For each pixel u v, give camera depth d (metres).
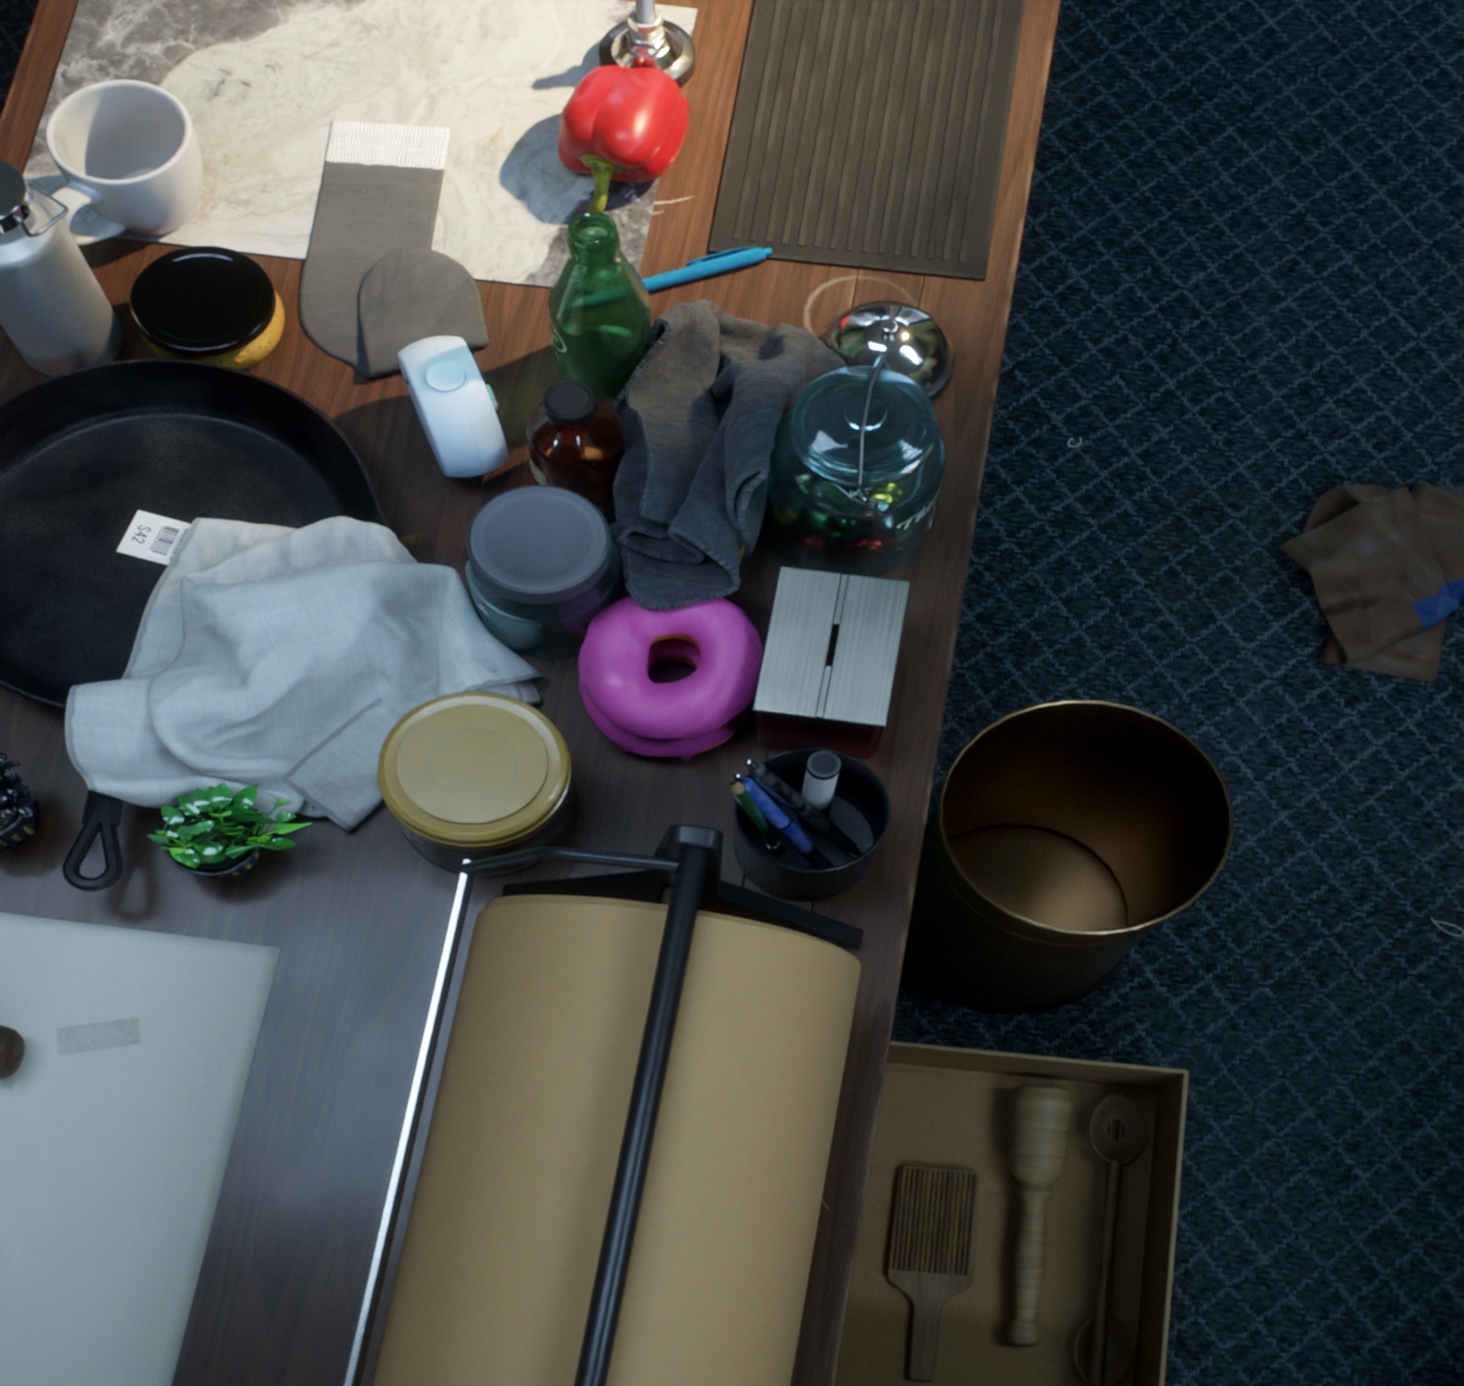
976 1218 2.341
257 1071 1.448
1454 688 2.525
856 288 1.622
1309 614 2.551
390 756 1.402
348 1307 1.403
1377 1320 2.314
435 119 1.661
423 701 1.517
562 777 1.398
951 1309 2.313
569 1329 1.186
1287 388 2.638
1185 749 2.023
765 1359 1.226
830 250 1.628
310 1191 1.425
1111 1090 2.382
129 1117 1.439
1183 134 2.742
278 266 1.626
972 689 2.523
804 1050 1.268
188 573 1.520
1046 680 2.526
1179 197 2.715
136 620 1.537
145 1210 1.421
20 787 1.420
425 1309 1.222
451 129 1.659
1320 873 2.459
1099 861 2.456
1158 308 2.669
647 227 1.634
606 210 1.638
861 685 1.435
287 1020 1.458
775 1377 1.234
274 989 1.465
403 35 1.683
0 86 2.759
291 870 1.489
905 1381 2.291
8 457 1.565
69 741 1.448
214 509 1.562
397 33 1.684
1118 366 2.646
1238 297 2.674
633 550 1.483
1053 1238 2.335
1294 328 2.662
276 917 1.479
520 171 1.648
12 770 1.420
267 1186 1.426
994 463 2.608
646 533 1.477
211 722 1.478
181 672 1.480
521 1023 1.255
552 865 1.490
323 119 1.661
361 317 1.608
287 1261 1.412
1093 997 2.416
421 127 1.656
